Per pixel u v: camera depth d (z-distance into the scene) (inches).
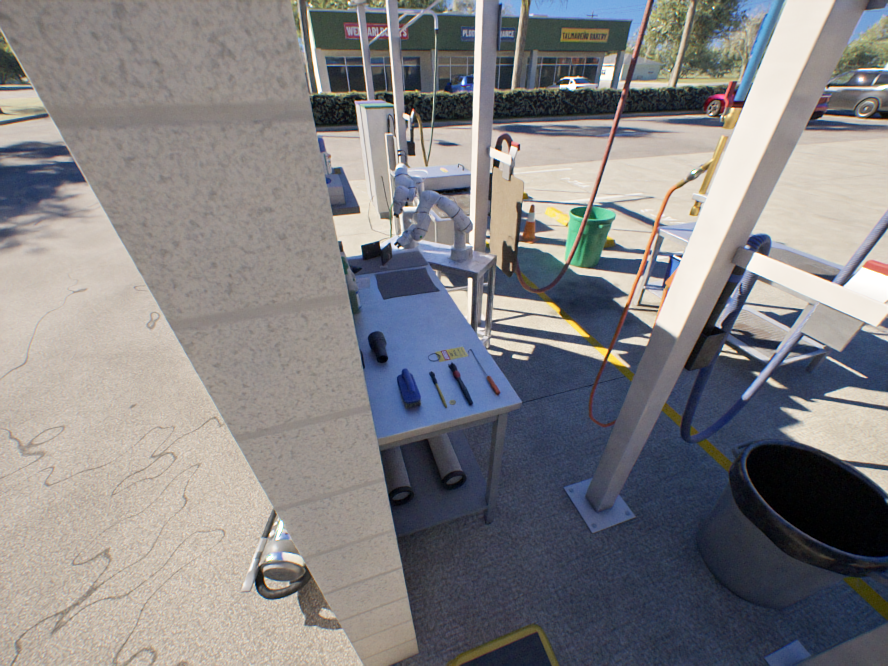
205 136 12.83
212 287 15.83
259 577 60.14
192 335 16.77
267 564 58.66
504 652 46.63
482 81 85.54
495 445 56.65
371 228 209.39
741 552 58.08
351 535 30.83
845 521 57.21
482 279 117.73
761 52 34.21
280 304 17.22
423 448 77.71
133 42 11.04
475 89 88.28
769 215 223.69
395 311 70.49
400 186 85.55
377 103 202.37
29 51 10.52
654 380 52.14
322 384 20.70
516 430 91.29
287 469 23.80
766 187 36.57
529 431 91.01
